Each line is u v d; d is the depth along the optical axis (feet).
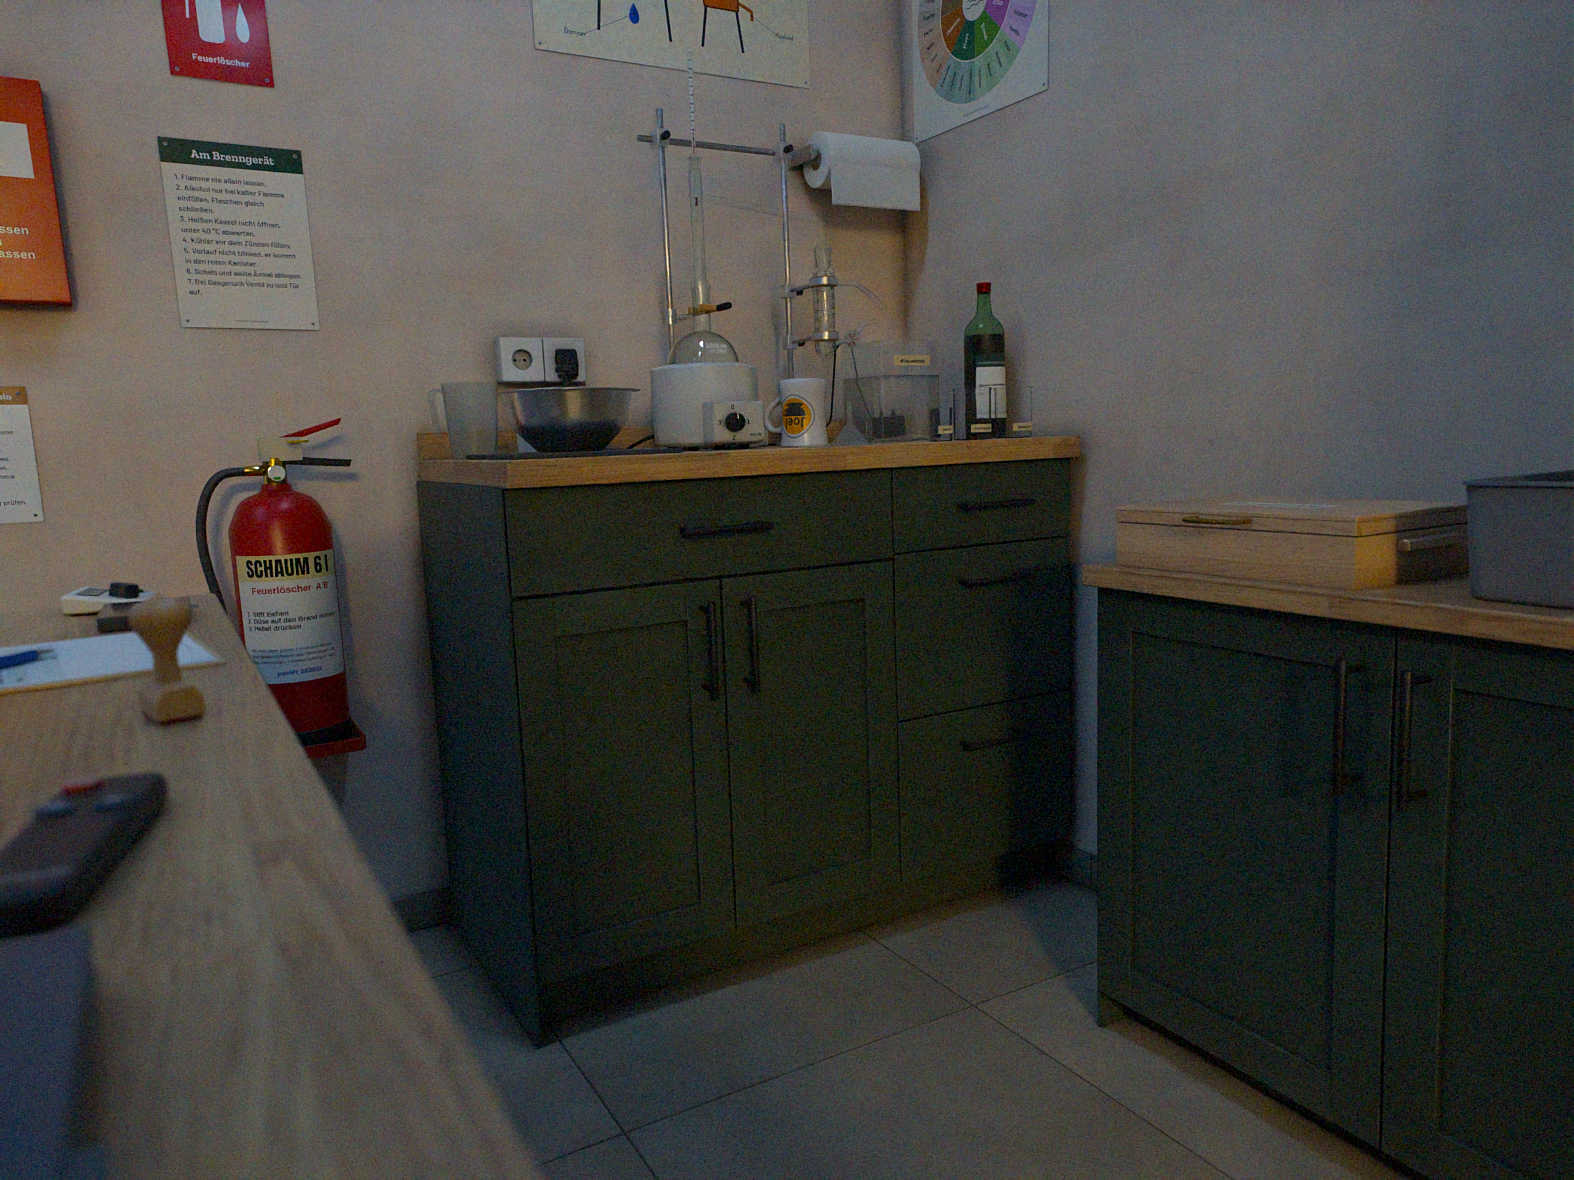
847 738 6.389
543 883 5.528
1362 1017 4.348
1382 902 4.221
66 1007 0.943
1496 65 4.745
